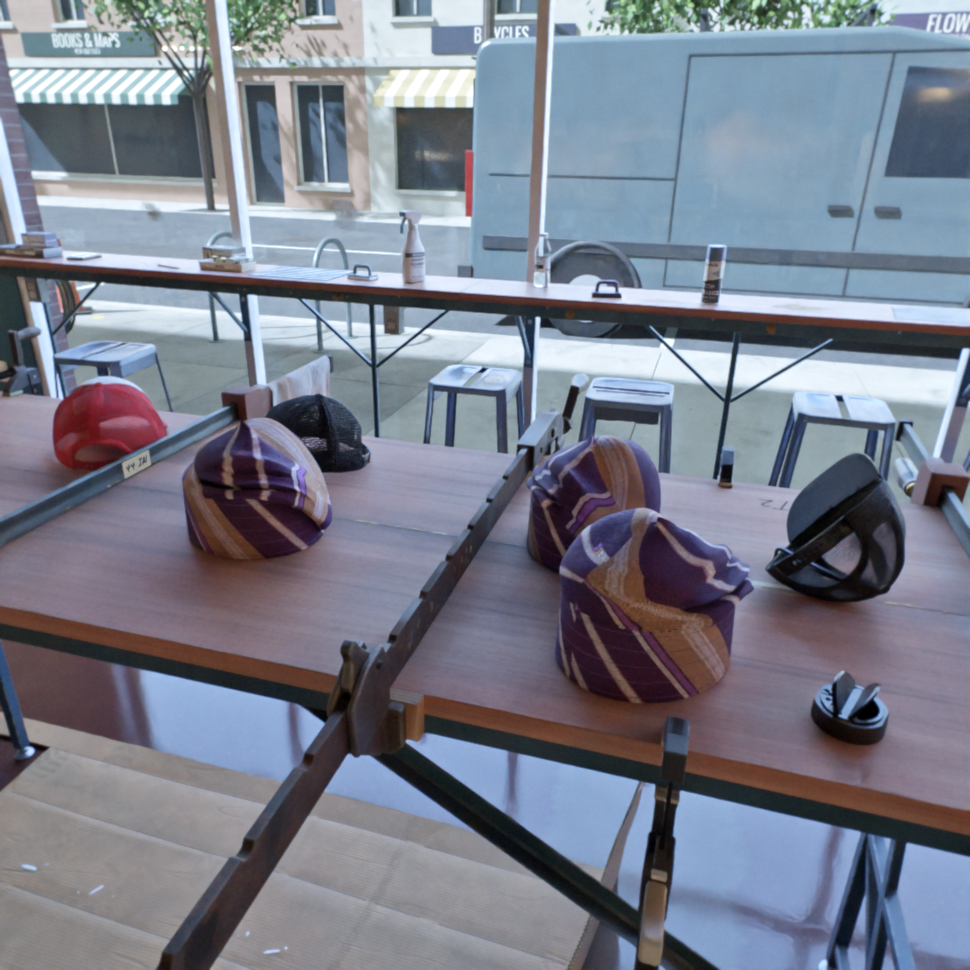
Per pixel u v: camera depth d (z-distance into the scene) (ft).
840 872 6.071
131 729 7.391
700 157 20.493
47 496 3.657
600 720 2.458
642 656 2.466
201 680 2.881
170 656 2.839
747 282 21.355
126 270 10.949
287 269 11.065
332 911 5.638
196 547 3.460
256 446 3.315
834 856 6.207
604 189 21.472
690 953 2.850
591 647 2.525
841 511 3.373
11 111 12.571
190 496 3.358
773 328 8.791
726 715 2.492
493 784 6.826
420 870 5.974
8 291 13.158
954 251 19.699
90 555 3.378
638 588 2.457
